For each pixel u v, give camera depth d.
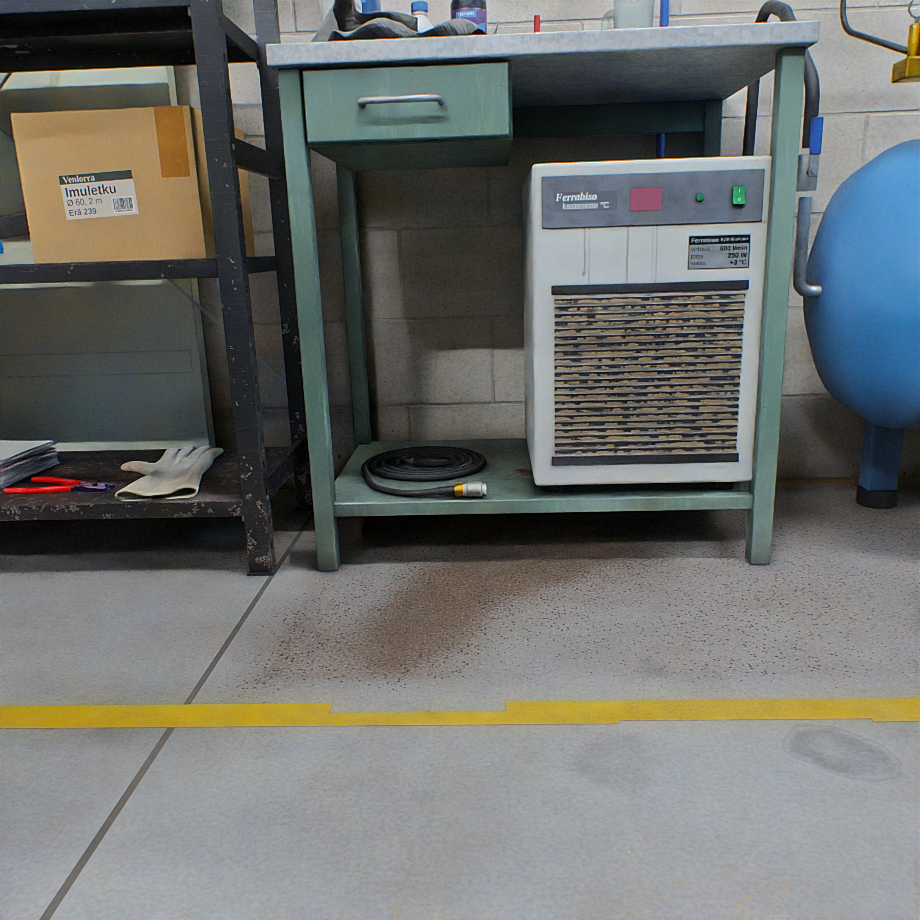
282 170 1.623
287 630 1.235
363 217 1.797
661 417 1.376
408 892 0.725
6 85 1.696
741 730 0.948
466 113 1.244
